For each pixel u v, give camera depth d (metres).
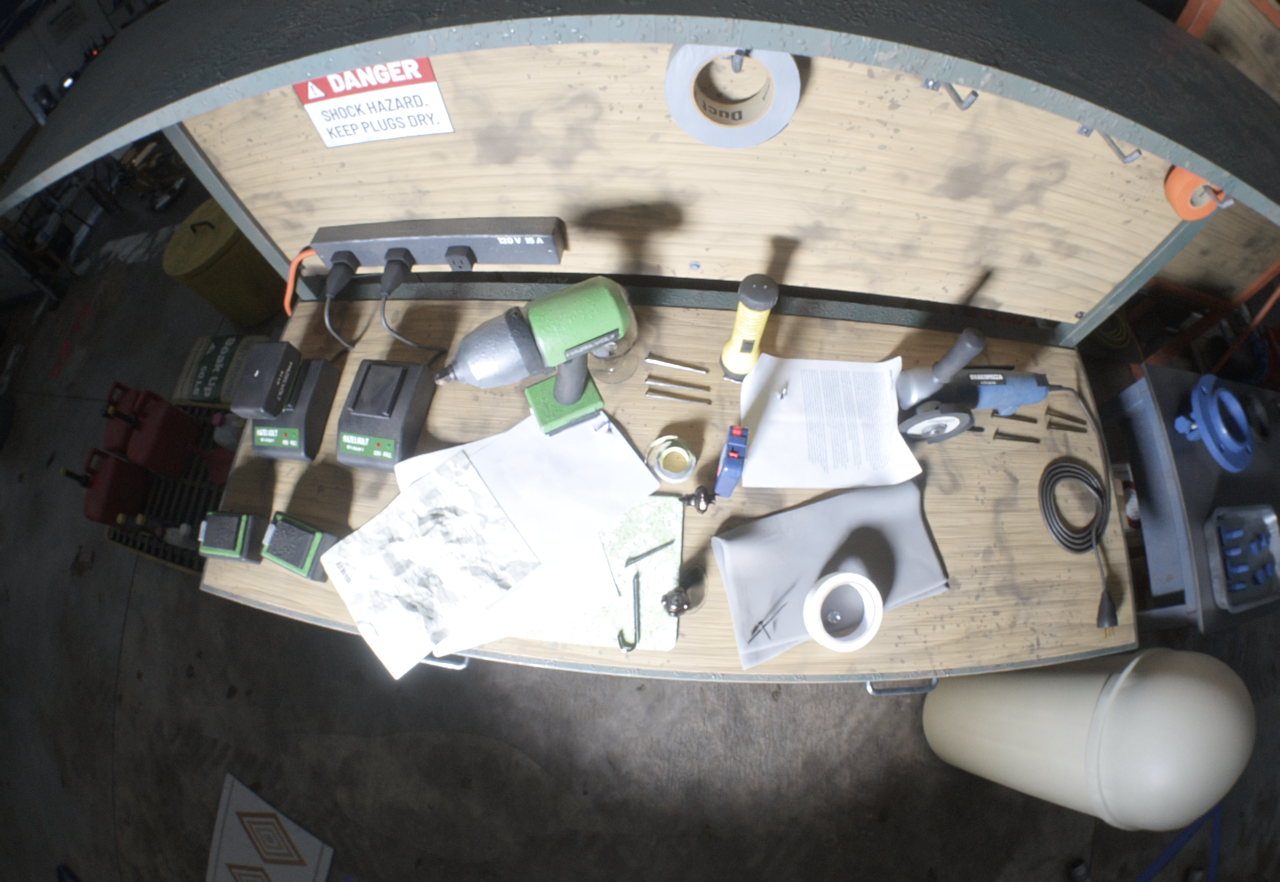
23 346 1.930
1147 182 0.448
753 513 0.675
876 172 0.545
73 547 1.403
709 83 0.463
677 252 0.717
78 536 1.428
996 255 0.639
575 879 1.096
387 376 0.687
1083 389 0.763
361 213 0.649
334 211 0.641
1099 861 0.982
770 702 1.322
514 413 0.737
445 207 0.645
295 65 0.197
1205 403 0.705
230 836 1.018
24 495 1.481
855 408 0.741
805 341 0.792
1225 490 0.691
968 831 1.113
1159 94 0.200
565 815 1.179
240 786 1.108
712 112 0.453
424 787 1.191
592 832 1.161
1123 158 0.362
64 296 2.094
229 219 1.543
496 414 0.736
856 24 0.191
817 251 0.688
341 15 0.208
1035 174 0.495
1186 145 0.183
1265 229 0.869
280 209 0.627
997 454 0.710
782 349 0.785
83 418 1.686
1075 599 0.609
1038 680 0.878
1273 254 0.933
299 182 0.581
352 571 0.632
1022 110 0.422
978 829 1.112
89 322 1.963
